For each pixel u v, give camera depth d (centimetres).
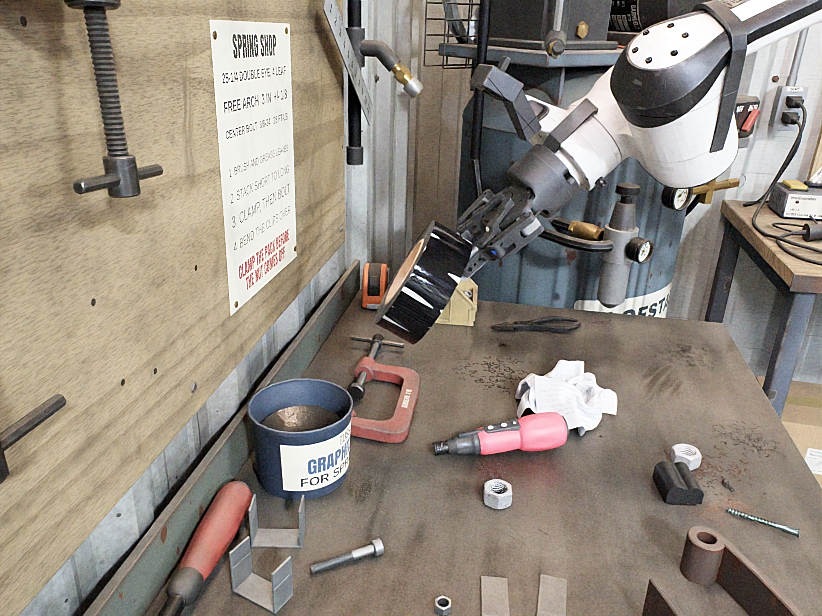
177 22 55.3
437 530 72.0
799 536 73.3
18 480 42.2
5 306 39.7
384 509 74.8
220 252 67.2
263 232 77.8
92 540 61.1
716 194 195.1
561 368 98.5
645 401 97.6
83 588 60.6
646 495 78.5
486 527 72.7
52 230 42.9
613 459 84.6
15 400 41.2
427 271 70.7
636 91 64.4
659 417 93.8
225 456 75.7
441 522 73.2
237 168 69.2
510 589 65.0
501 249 74.9
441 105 197.7
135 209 51.8
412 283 70.6
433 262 71.0
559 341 114.6
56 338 44.3
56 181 42.9
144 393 55.7
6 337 40.0
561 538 71.6
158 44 52.9
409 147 196.4
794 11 61.5
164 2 53.2
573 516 74.7
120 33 48.0
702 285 204.4
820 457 173.2
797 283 138.5
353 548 69.3
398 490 77.8
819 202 171.0
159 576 63.4
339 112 104.0
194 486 68.7
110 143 41.0
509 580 66.1
